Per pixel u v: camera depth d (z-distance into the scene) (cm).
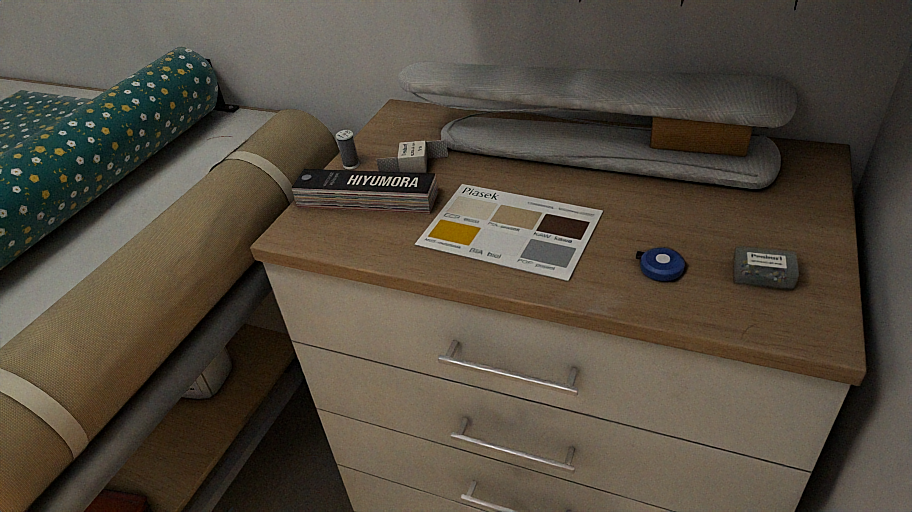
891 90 90.9
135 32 135.1
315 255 88.0
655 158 94.3
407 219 92.2
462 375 92.7
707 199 89.5
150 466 145.4
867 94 92.3
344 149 101.3
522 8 102.3
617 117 108.0
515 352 85.3
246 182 101.2
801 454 77.9
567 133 101.6
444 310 85.2
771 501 85.3
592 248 83.9
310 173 97.1
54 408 73.9
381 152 106.6
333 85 125.1
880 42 87.8
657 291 77.1
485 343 86.4
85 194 106.2
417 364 95.1
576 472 97.5
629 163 94.3
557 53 104.8
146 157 117.8
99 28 138.1
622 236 85.2
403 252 86.8
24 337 77.8
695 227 85.2
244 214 98.6
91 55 144.1
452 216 91.6
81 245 103.1
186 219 93.6
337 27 116.7
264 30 123.0
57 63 149.8
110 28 137.0
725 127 90.6
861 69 90.6
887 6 85.1
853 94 93.0
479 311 82.9
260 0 119.1
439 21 108.8
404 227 90.9
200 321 94.4
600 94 90.8
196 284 90.4
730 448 81.8
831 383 69.7
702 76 91.8
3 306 93.6
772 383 72.6
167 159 121.3
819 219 84.2
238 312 98.0
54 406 73.9
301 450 178.2
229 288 99.1
